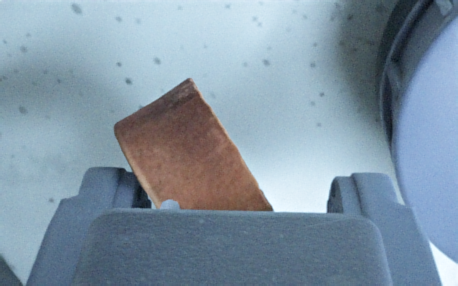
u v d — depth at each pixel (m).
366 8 0.203
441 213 0.183
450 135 0.175
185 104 0.155
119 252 0.087
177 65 0.213
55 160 0.227
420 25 0.184
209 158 0.151
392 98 0.193
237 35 0.208
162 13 0.207
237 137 0.220
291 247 0.088
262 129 0.219
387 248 0.137
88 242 0.089
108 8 0.207
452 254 0.188
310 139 0.219
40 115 0.221
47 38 0.211
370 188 0.154
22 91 0.218
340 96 0.214
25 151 0.226
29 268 0.243
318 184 0.225
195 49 0.210
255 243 0.088
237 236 0.089
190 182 0.151
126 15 0.208
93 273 0.084
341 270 0.084
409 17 0.187
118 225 0.091
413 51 0.179
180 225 0.091
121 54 0.212
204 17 0.207
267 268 0.085
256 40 0.209
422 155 0.178
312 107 0.215
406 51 0.186
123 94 0.217
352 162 0.222
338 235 0.090
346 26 0.206
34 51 0.213
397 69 0.187
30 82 0.217
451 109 0.173
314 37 0.207
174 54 0.211
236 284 0.082
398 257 0.135
